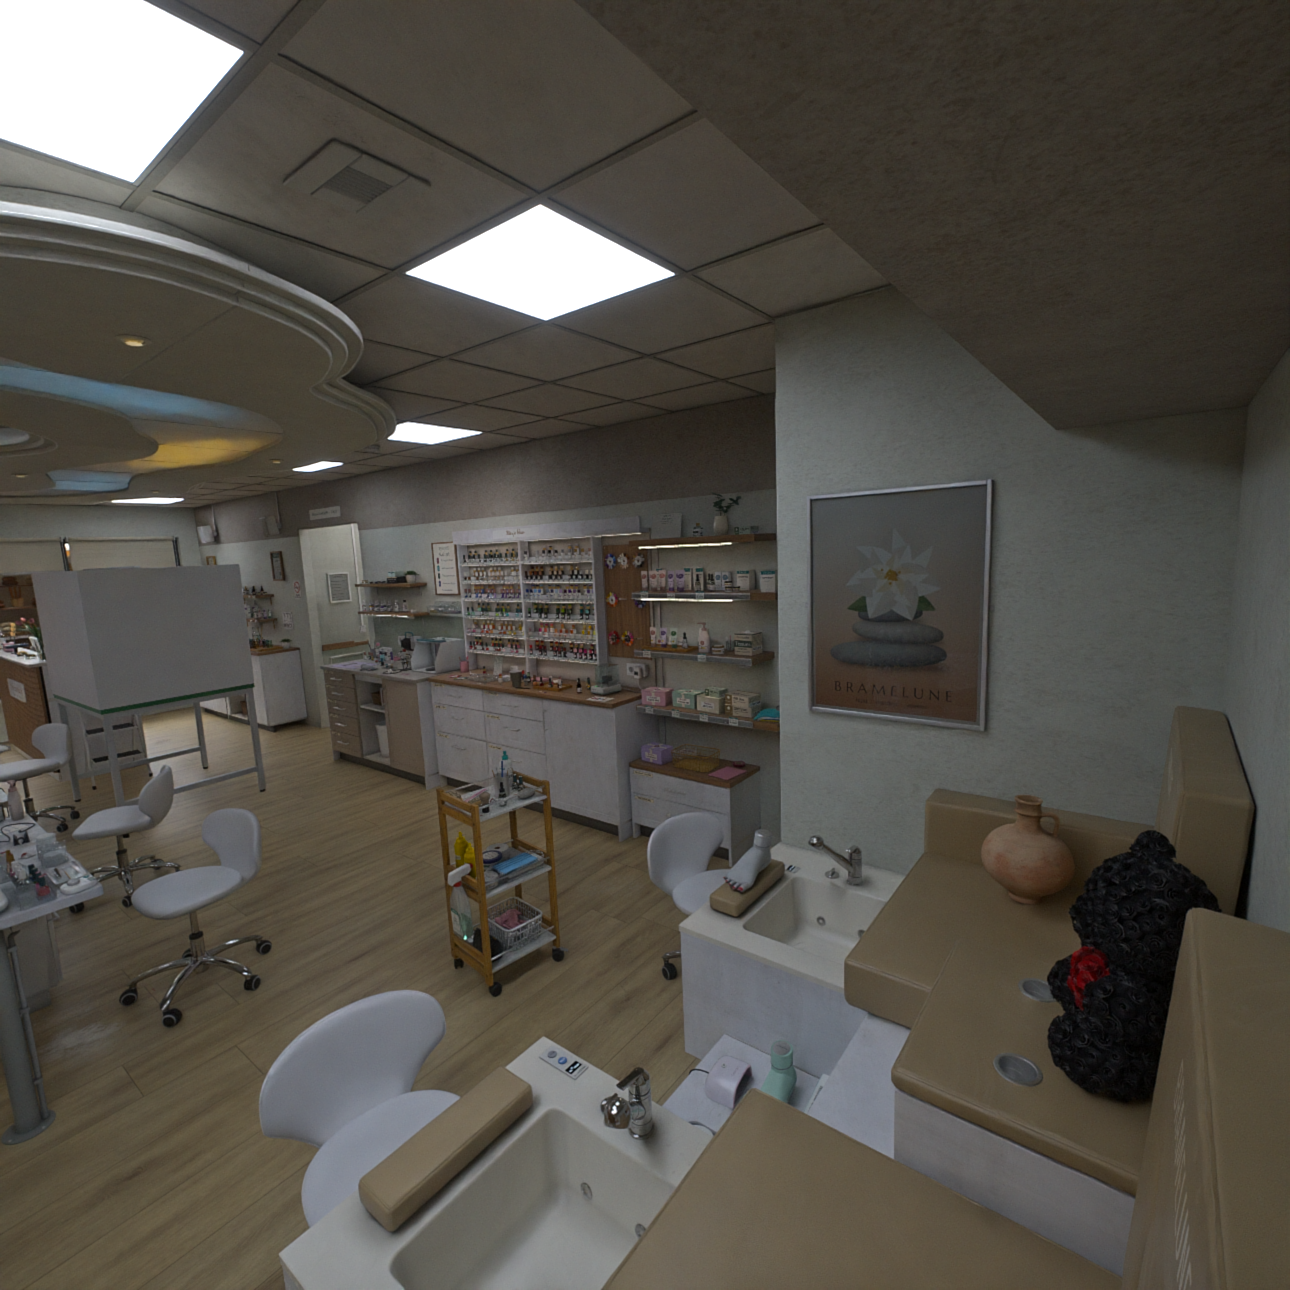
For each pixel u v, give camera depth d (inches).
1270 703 42.69
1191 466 69.81
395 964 119.00
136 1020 107.21
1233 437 67.51
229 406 108.74
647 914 131.62
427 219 63.53
